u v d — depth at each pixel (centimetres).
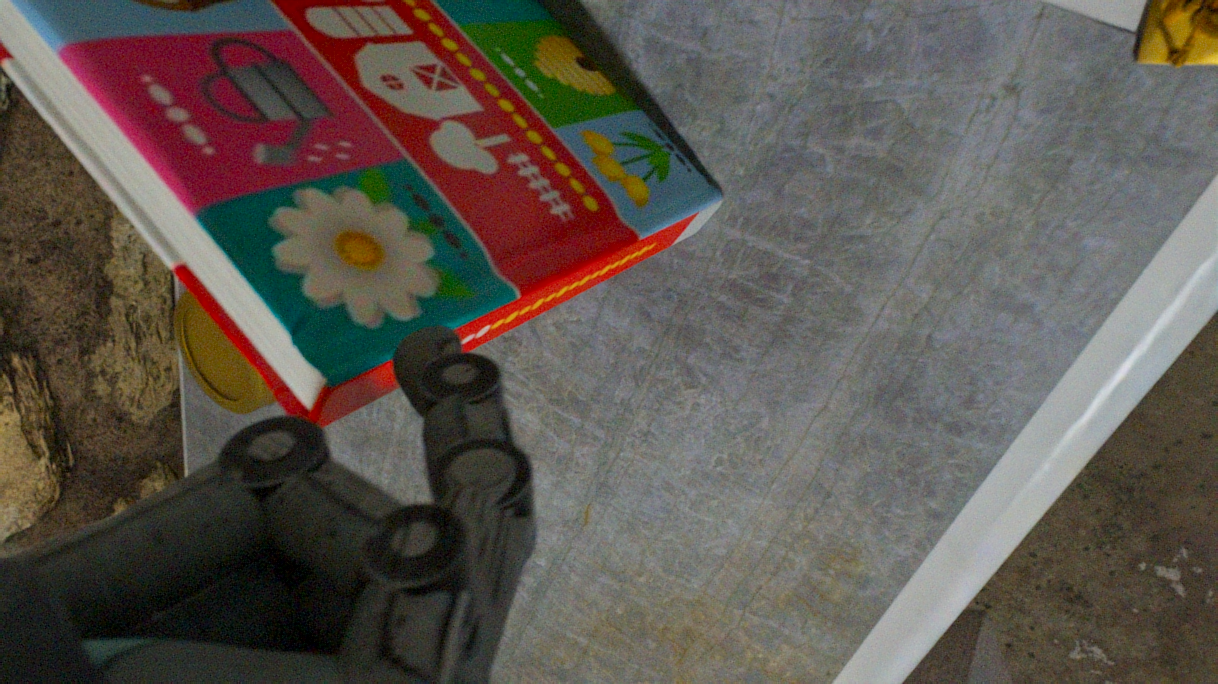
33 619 6.4
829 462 35.4
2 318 70.0
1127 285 26.7
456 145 24.7
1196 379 101.9
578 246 25.7
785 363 34.8
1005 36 26.0
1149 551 112.8
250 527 10.6
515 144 26.6
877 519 35.2
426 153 23.7
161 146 18.6
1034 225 27.5
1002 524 32.4
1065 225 27.0
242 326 19.5
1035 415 30.0
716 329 36.0
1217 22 18.5
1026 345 29.1
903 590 35.9
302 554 10.5
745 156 32.3
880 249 30.7
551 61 31.4
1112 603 118.3
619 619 47.1
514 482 13.2
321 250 19.3
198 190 18.5
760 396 36.1
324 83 23.0
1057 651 125.8
